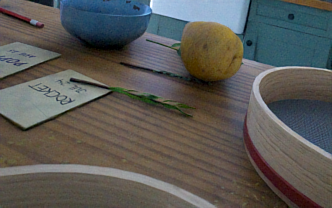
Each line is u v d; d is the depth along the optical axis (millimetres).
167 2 1915
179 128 281
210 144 266
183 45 378
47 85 308
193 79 383
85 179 149
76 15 401
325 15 1690
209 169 235
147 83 357
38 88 300
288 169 215
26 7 575
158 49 476
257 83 292
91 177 150
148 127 274
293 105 347
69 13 406
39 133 242
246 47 1834
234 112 327
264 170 232
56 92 298
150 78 372
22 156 215
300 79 361
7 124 245
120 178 150
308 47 1739
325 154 198
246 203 209
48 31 470
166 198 147
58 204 150
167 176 221
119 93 324
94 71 364
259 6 1798
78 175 149
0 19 485
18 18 498
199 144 263
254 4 1798
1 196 141
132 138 255
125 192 151
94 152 232
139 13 506
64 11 413
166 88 353
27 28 467
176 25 1952
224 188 219
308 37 1726
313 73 364
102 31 404
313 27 1720
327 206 196
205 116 309
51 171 146
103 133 255
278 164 222
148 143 253
